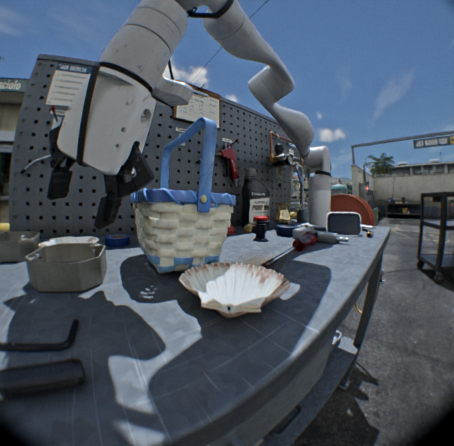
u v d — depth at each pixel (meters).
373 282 0.535
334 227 0.496
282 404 0.115
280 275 0.187
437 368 0.352
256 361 0.094
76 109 0.151
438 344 0.485
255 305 0.130
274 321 0.138
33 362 0.057
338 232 0.484
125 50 0.132
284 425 0.272
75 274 0.160
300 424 0.265
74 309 0.128
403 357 0.537
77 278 0.160
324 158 0.631
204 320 0.143
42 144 0.350
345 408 0.397
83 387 0.056
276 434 0.229
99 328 0.112
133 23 0.129
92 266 0.180
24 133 0.317
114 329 0.116
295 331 0.121
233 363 0.093
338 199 0.863
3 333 0.065
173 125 0.579
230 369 0.088
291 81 0.365
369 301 0.533
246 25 0.217
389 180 7.373
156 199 0.208
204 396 0.067
